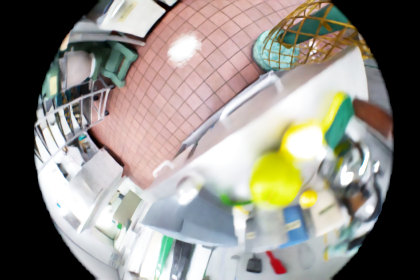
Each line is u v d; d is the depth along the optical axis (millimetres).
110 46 482
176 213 229
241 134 173
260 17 464
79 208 526
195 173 234
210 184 263
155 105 1069
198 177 213
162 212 280
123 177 2179
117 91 988
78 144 1252
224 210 358
